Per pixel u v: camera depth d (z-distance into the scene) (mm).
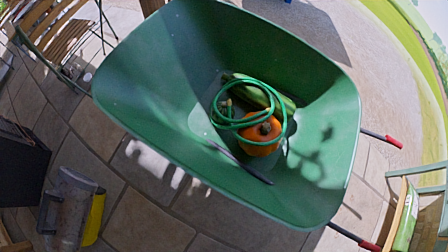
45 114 915
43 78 1004
